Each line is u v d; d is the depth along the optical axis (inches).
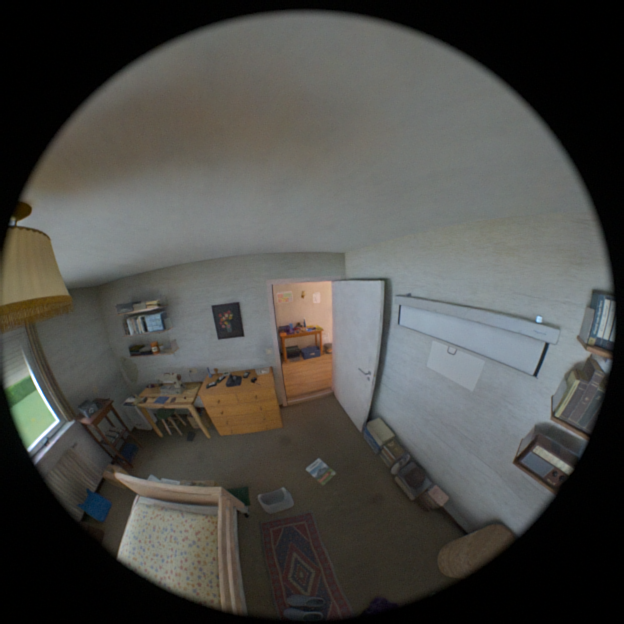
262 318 75.43
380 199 20.99
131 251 25.13
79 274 19.47
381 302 48.90
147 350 53.41
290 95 4.35
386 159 11.05
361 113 5.70
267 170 13.73
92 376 33.04
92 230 9.60
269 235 41.95
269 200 21.58
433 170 10.51
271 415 68.42
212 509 19.10
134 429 49.03
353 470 45.98
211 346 70.77
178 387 58.82
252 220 29.18
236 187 16.17
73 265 13.43
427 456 32.64
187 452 49.15
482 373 21.73
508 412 13.29
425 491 27.21
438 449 29.41
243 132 7.39
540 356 8.66
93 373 34.15
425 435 35.87
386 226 34.70
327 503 32.97
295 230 39.51
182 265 58.54
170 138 5.17
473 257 22.32
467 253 23.54
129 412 47.21
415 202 19.67
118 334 51.86
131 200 9.90
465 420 23.70
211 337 69.91
